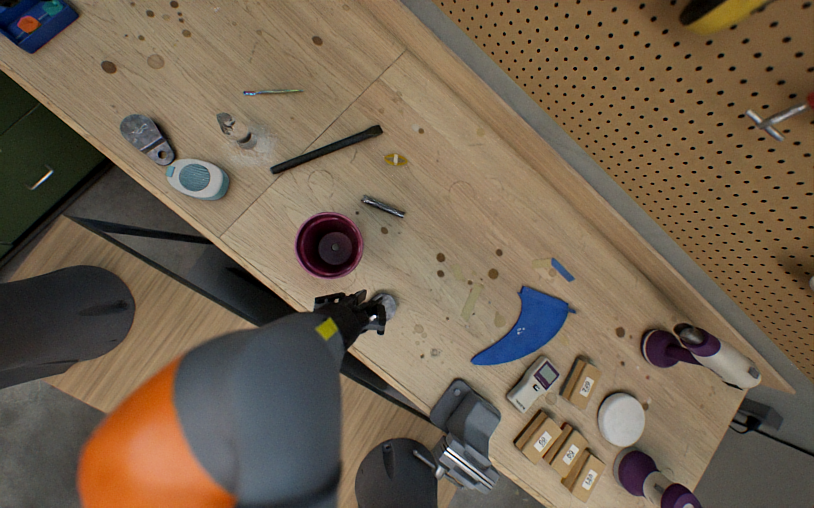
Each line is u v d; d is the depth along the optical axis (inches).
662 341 29.68
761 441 43.70
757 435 44.49
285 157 25.77
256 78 25.71
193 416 6.65
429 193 27.97
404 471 26.21
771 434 43.29
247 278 49.83
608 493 29.57
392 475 25.97
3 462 48.29
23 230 46.66
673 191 21.44
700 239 23.18
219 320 27.54
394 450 28.34
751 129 15.31
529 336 28.56
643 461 28.66
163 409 6.69
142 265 26.63
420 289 27.27
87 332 22.72
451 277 27.88
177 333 26.83
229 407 6.45
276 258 25.15
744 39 12.88
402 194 27.49
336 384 8.94
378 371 26.18
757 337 28.88
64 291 21.83
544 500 28.31
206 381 7.06
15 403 49.11
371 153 27.18
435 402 26.90
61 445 49.97
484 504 62.96
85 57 23.36
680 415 31.71
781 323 24.24
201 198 23.49
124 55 23.89
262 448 6.23
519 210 29.58
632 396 30.73
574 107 21.49
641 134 19.67
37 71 22.68
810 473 37.98
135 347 26.15
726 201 19.32
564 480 28.40
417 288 27.22
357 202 26.68
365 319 15.93
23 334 18.40
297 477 6.38
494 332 28.34
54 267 25.36
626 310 31.20
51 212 51.41
